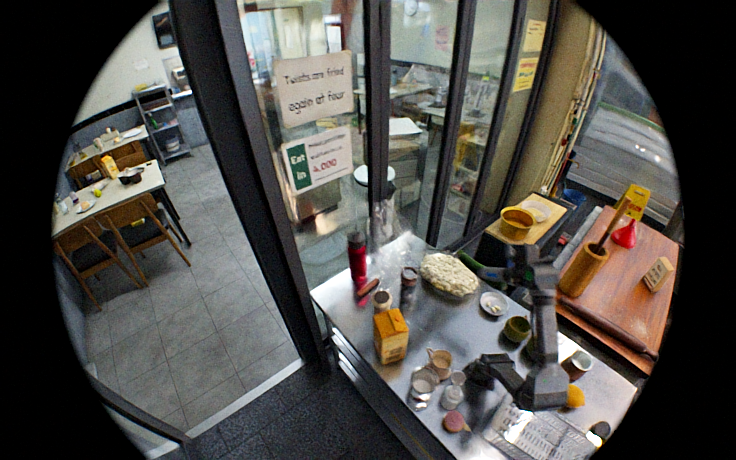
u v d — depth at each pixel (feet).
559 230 4.849
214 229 9.450
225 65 2.076
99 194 6.875
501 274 2.451
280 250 3.499
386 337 2.742
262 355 5.980
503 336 3.382
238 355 5.972
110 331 6.308
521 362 3.108
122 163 8.532
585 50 5.325
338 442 4.669
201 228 9.516
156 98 12.778
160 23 10.797
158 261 8.288
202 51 2.030
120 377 5.397
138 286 7.333
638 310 3.459
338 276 4.220
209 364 5.791
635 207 7.606
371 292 3.974
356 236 3.668
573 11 5.006
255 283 7.570
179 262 8.242
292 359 5.911
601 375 2.874
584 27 5.038
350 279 4.168
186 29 1.862
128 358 5.783
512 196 8.720
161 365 5.717
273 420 4.952
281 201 2.797
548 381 1.742
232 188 2.941
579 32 5.201
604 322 3.234
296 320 4.761
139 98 12.232
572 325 3.453
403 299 3.868
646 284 3.768
